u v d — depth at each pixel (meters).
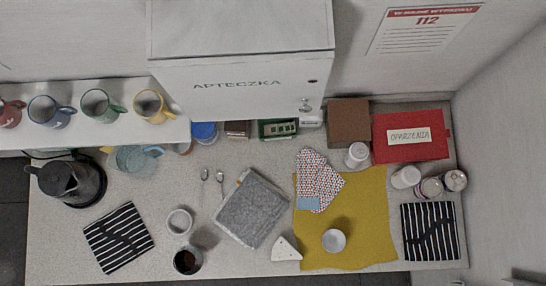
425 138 1.625
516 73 1.250
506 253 1.356
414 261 1.630
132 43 1.140
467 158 1.605
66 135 1.344
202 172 1.701
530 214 1.214
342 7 1.002
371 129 1.637
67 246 1.672
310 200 1.671
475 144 1.534
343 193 1.679
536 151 1.172
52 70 1.297
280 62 0.883
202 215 1.679
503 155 1.345
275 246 1.586
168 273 1.645
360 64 1.361
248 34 0.885
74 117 1.354
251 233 1.600
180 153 1.632
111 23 1.028
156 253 1.659
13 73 1.306
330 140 1.558
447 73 1.479
